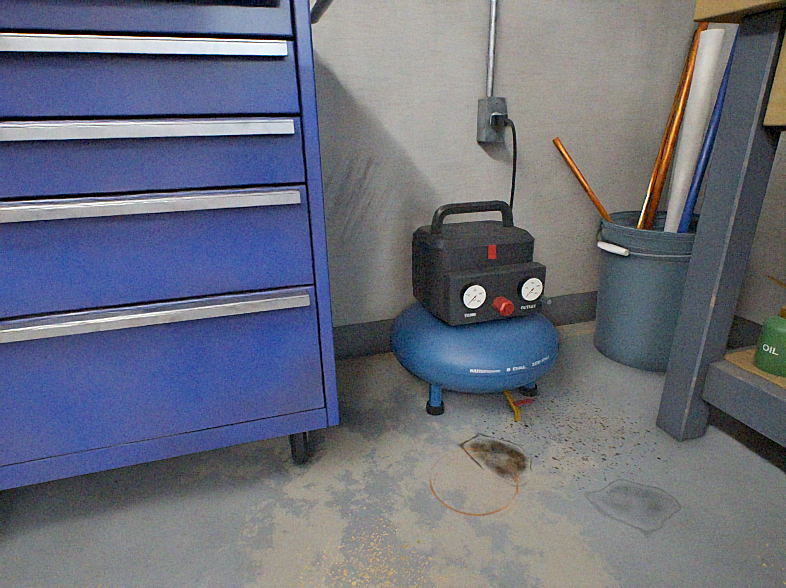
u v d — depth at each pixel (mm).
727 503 783
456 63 1129
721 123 770
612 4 1192
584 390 1122
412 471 872
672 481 833
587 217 1387
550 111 1241
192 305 647
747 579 653
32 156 549
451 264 949
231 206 608
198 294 657
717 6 714
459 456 909
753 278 1222
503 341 943
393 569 680
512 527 746
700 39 1099
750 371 840
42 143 547
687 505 781
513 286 954
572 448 922
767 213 1170
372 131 1125
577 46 1203
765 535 721
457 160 1211
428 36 1090
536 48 1173
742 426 977
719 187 787
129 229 604
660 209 1455
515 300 967
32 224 571
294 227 664
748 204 771
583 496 805
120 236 604
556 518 761
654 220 1325
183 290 649
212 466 897
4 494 839
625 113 1308
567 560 688
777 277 1165
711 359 874
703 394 894
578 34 1193
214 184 616
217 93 582
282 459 912
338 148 1115
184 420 714
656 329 1153
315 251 687
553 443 939
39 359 625
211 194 609
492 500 801
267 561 697
